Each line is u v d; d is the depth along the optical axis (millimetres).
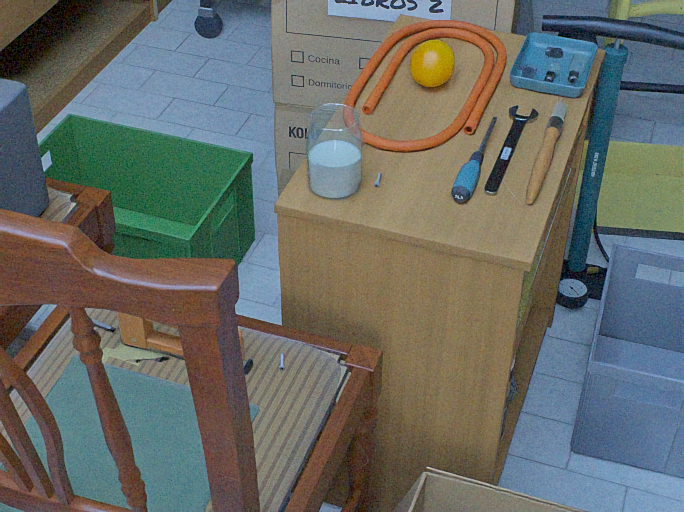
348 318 1498
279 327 1460
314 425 1327
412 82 1640
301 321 1533
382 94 1600
